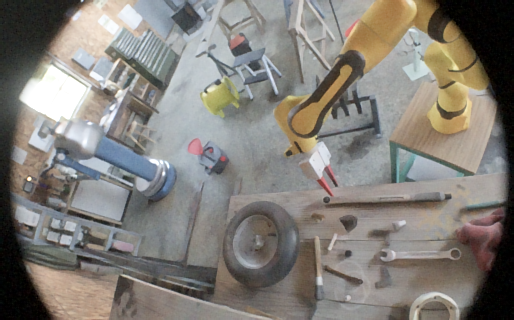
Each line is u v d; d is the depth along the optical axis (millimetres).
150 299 556
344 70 487
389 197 786
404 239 725
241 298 955
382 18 422
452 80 682
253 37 3622
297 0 2044
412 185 777
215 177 2687
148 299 560
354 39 473
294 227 891
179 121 3752
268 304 883
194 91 3917
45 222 2972
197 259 2319
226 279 1033
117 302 626
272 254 903
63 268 1732
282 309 846
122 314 593
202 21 5467
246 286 985
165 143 3703
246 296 946
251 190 2308
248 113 2846
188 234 2493
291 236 866
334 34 2608
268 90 2821
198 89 3865
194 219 2563
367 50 465
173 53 4884
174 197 2963
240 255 975
